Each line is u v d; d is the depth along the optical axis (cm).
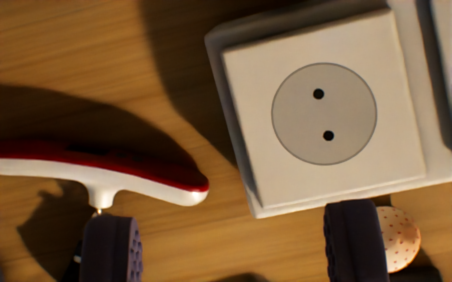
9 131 43.9
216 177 42.8
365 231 16.5
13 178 44.7
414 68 35.5
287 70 35.5
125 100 42.3
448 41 34.1
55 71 42.4
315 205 38.3
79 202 44.6
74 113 43.0
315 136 36.2
